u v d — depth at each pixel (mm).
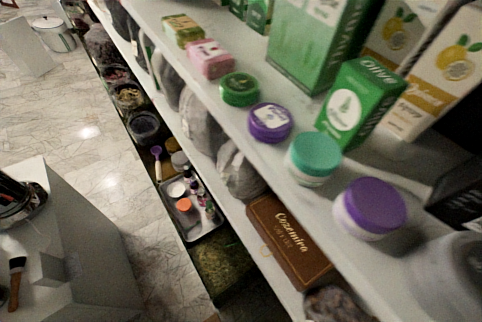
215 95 346
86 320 983
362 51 321
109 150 2295
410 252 216
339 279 508
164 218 1927
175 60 400
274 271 506
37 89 2728
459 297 161
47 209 938
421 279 190
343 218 225
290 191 257
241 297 1632
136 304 1386
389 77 230
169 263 1723
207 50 366
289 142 301
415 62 306
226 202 596
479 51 228
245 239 542
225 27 486
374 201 212
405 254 221
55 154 2212
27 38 2643
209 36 456
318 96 368
